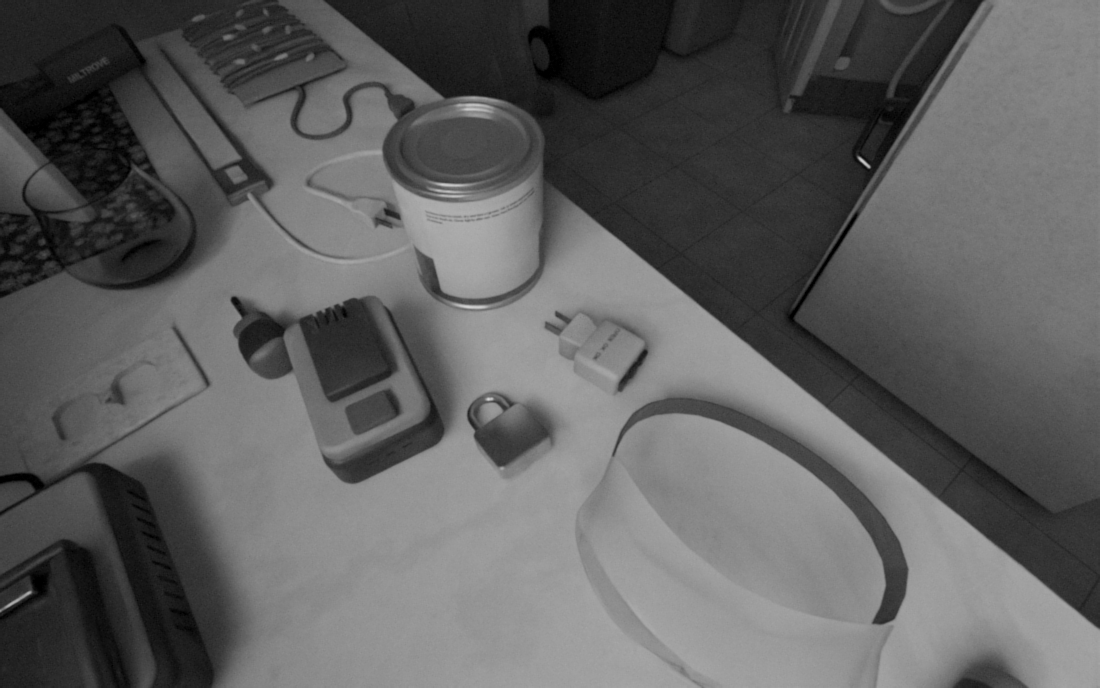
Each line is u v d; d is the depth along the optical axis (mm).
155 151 541
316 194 491
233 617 300
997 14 824
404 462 351
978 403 1189
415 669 285
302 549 320
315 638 294
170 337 403
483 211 339
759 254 1681
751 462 349
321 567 315
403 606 302
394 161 350
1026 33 810
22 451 352
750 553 317
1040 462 1147
